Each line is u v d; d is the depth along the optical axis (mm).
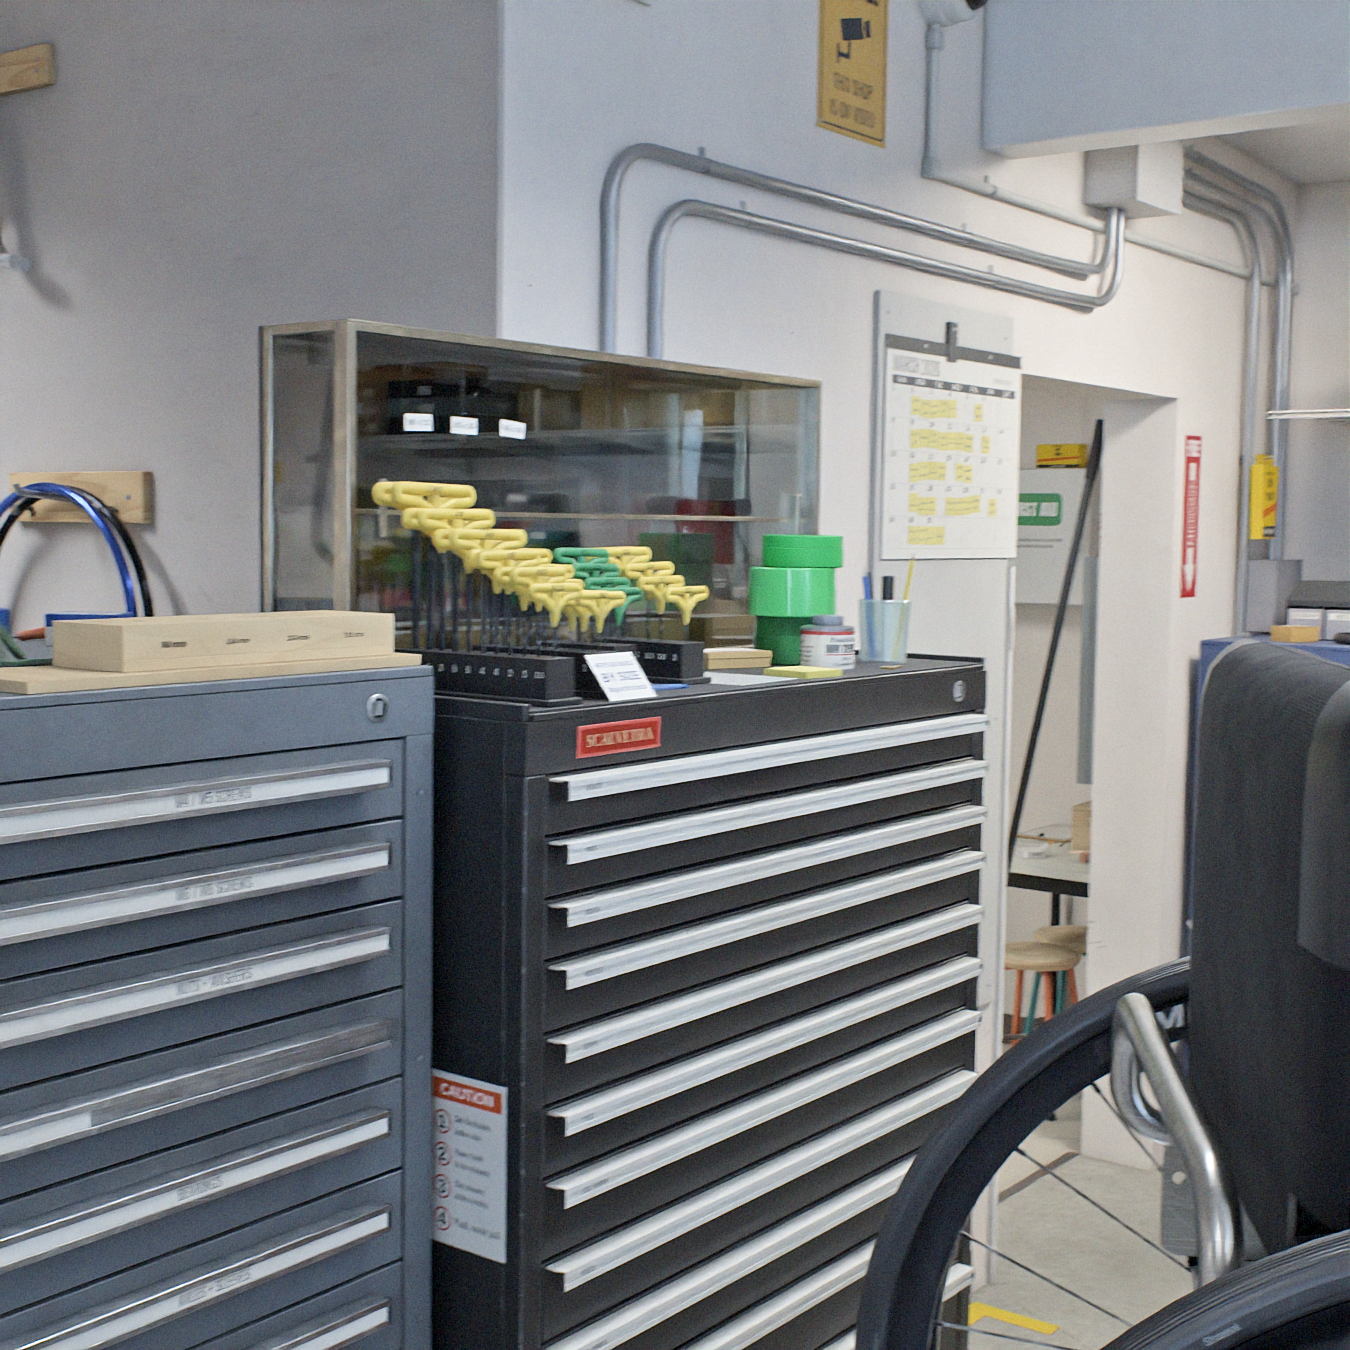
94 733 1691
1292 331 5314
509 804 2005
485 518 2166
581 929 2082
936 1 3525
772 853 2369
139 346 3171
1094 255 4237
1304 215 5284
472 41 2664
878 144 3461
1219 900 963
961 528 3773
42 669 1769
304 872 1871
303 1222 1933
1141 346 4476
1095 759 4864
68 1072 1707
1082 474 5578
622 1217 2174
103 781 1704
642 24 2888
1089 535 5576
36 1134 1636
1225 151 4831
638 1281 2206
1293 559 5356
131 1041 1745
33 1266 1674
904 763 2642
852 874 2545
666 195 2961
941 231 3624
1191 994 1050
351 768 1912
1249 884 881
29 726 1636
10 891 1633
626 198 2881
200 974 1771
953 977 2742
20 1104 1653
